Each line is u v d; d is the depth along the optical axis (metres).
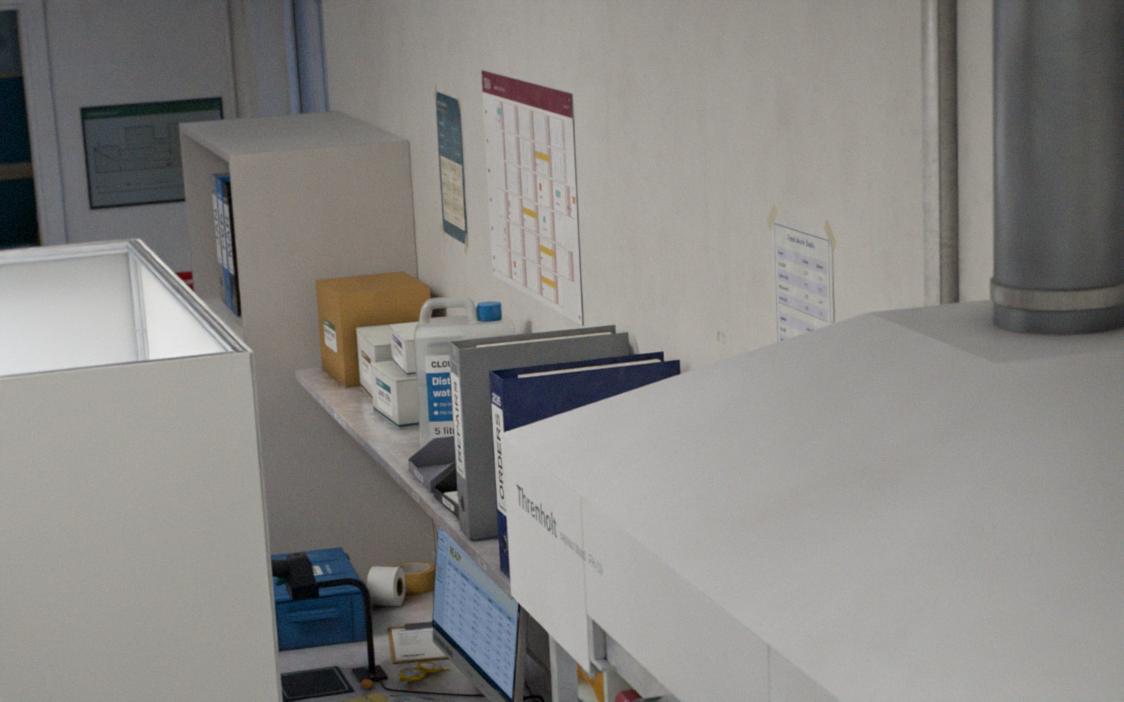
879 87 2.863
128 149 7.303
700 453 2.182
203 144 5.577
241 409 3.318
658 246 3.732
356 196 5.309
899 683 1.666
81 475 3.271
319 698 4.764
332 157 5.273
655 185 3.711
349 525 5.479
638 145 3.768
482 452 3.880
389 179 5.322
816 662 1.759
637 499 2.189
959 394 1.954
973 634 1.684
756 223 3.311
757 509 2.019
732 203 3.393
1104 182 2.026
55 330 4.397
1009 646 1.676
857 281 2.996
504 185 4.567
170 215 7.390
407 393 4.697
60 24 7.164
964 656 1.664
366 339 4.961
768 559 1.935
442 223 5.106
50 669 3.320
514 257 4.559
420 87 5.152
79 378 3.240
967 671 1.652
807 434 2.073
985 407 1.908
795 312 3.206
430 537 5.543
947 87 2.658
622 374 3.644
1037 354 1.983
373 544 5.507
